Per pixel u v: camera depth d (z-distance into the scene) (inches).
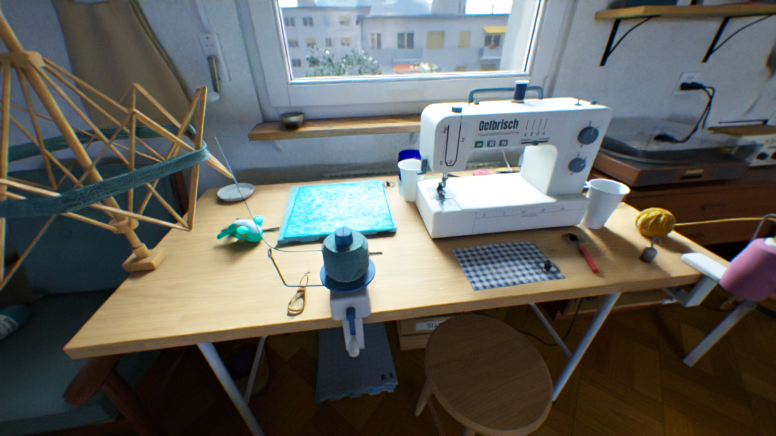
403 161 33.28
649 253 23.56
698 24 43.56
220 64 37.38
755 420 38.75
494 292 21.52
